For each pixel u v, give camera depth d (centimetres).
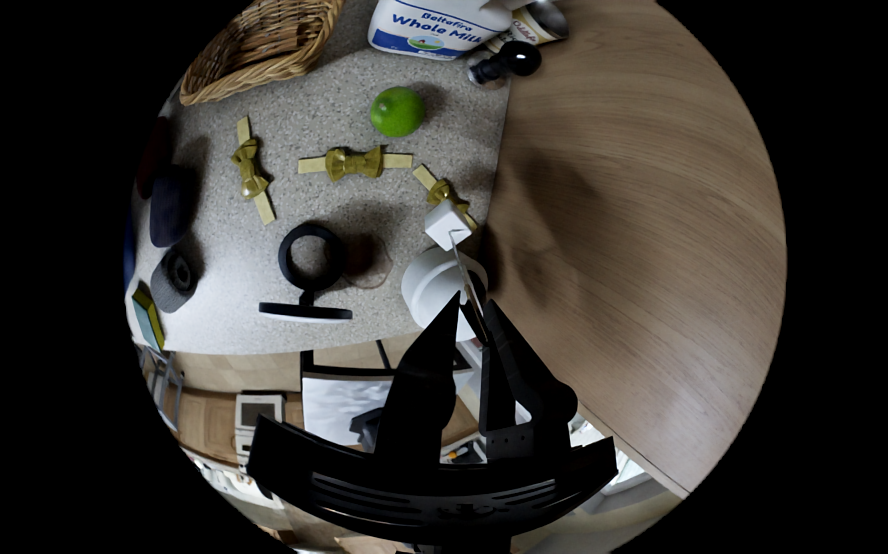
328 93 12.8
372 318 27.8
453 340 7.9
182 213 6.2
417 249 26.8
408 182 22.2
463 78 18.5
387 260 25.2
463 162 24.4
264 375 99.9
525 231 24.5
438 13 6.8
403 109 13.4
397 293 28.2
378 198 21.3
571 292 19.5
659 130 8.4
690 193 7.7
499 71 16.3
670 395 8.2
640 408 10.7
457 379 52.2
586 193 16.8
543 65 16.1
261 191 13.4
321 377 29.1
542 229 22.2
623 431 11.4
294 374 116.3
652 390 10.2
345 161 16.8
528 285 24.8
